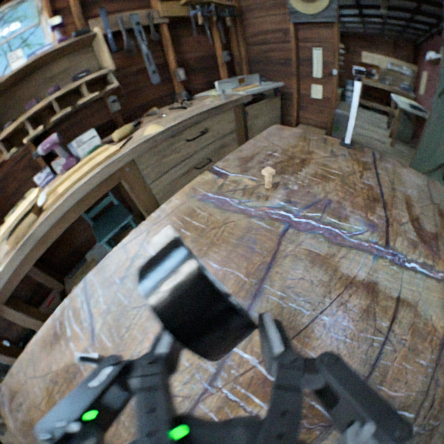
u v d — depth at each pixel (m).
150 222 0.463
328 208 0.390
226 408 0.172
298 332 0.236
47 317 0.569
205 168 1.040
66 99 0.605
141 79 0.967
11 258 0.330
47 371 0.189
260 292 0.295
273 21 0.931
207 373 0.215
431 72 1.006
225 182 0.520
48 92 0.427
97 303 0.319
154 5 0.585
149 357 0.063
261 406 0.167
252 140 0.690
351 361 0.179
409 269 0.239
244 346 0.238
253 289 0.301
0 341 0.501
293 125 1.664
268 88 1.182
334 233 0.342
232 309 0.083
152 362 0.061
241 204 0.447
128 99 0.988
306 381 0.055
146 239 0.424
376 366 0.156
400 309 0.200
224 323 0.082
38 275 0.771
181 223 0.439
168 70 1.070
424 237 0.267
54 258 0.997
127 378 0.053
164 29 0.758
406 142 1.990
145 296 0.084
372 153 0.527
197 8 0.743
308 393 0.166
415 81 1.872
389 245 0.288
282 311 0.265
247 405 0.171
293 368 0.056
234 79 1.199
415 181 0.391
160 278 0.089
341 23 1.599
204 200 0.482
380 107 2.950
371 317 0.214
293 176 0.490
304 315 0.252
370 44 2.110
